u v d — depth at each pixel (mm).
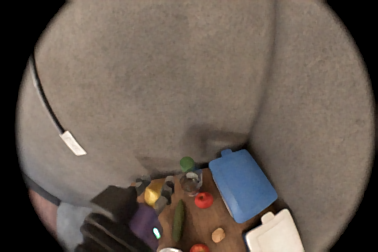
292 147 237
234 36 179
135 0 79
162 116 271
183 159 262
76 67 111
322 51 78
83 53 103
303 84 166
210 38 175
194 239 249
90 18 60
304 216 146
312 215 117
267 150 351
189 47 180
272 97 285
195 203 332
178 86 232
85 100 166
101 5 53
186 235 261
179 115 284
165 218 309
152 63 182
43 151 140
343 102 69
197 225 292
